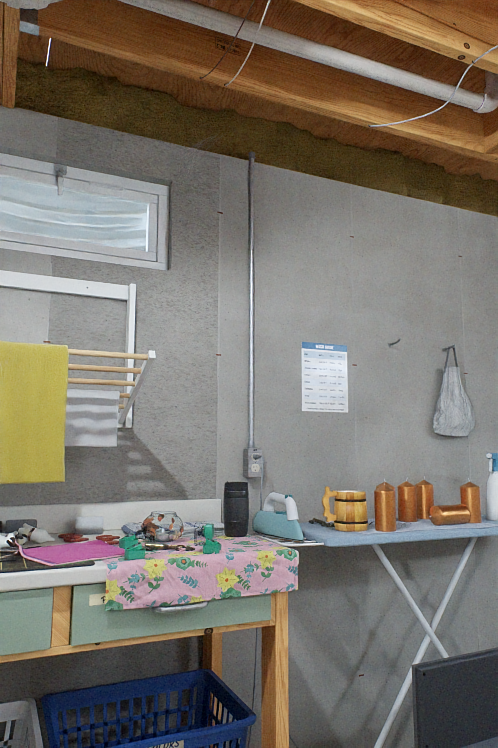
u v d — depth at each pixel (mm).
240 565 1449
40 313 1906
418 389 2518
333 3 1512
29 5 1402
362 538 1800
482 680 1565
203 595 1395
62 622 1298
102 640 1311
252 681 2052
